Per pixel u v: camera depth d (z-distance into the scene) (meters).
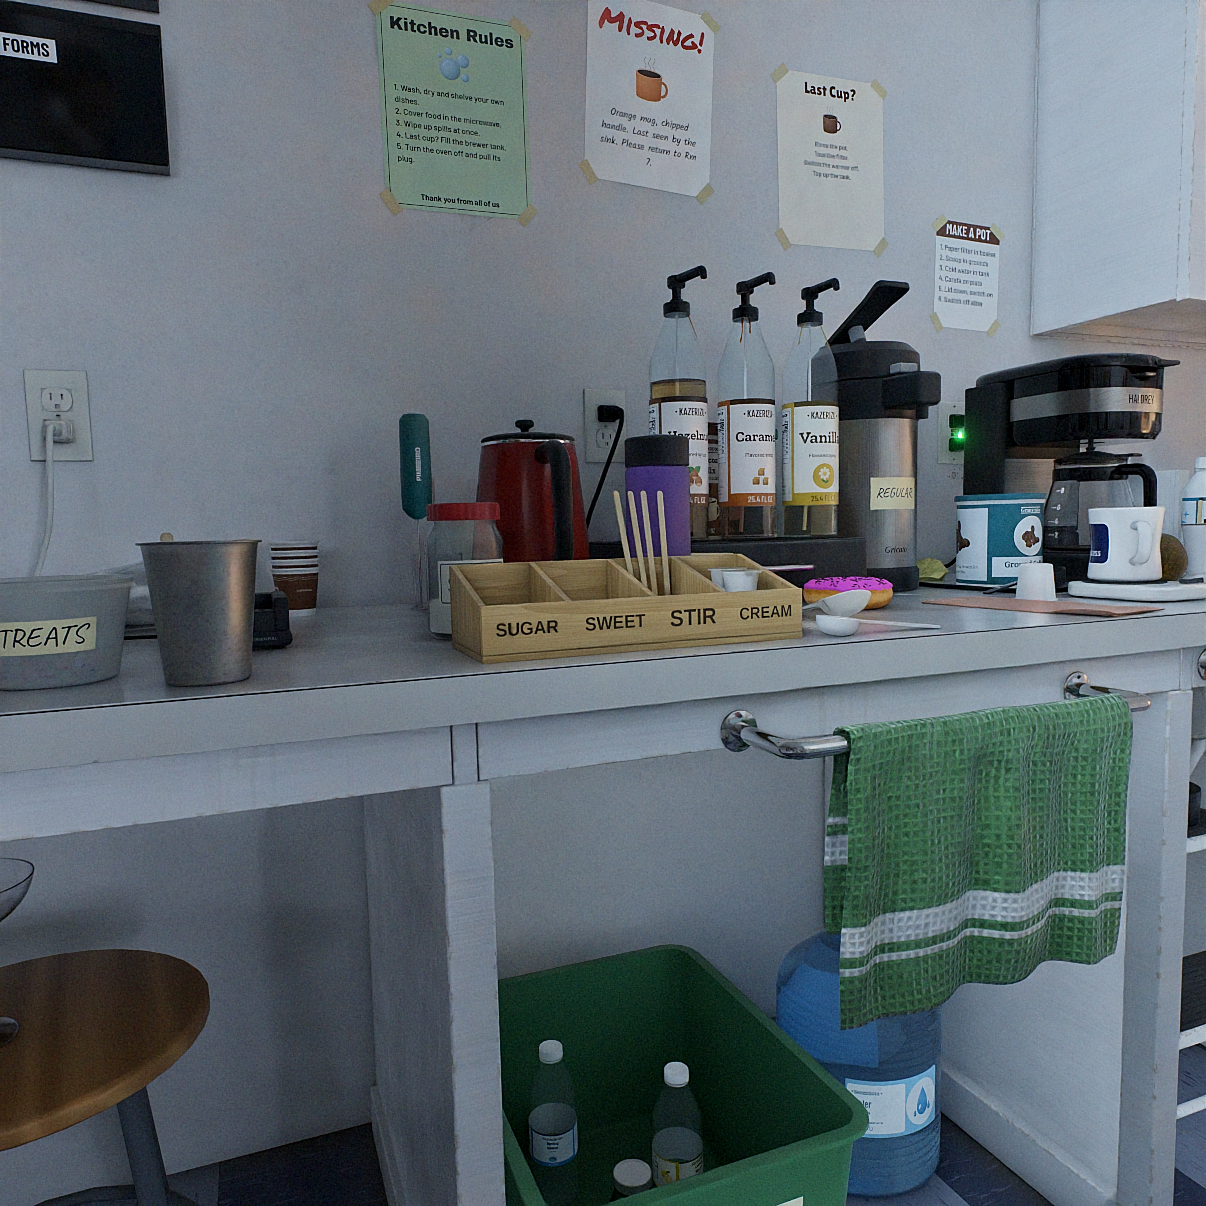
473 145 1.294
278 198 1.205
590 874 1.454
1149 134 1.469
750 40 1.444
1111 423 1.335
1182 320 1.738
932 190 1.599
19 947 1.160
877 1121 1.154
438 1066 0.822
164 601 0.621
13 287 1.102
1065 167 1.618
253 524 1.225
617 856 1.469
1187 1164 1.222
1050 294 1.663
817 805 1.610
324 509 1.258
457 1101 0.703
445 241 1.291
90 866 1.183
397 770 0.667
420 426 0.986
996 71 1.631
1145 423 1.351
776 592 0.798
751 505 1.145
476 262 1.309
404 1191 1.102
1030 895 0.778
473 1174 0.713
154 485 1.176
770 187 1.478
